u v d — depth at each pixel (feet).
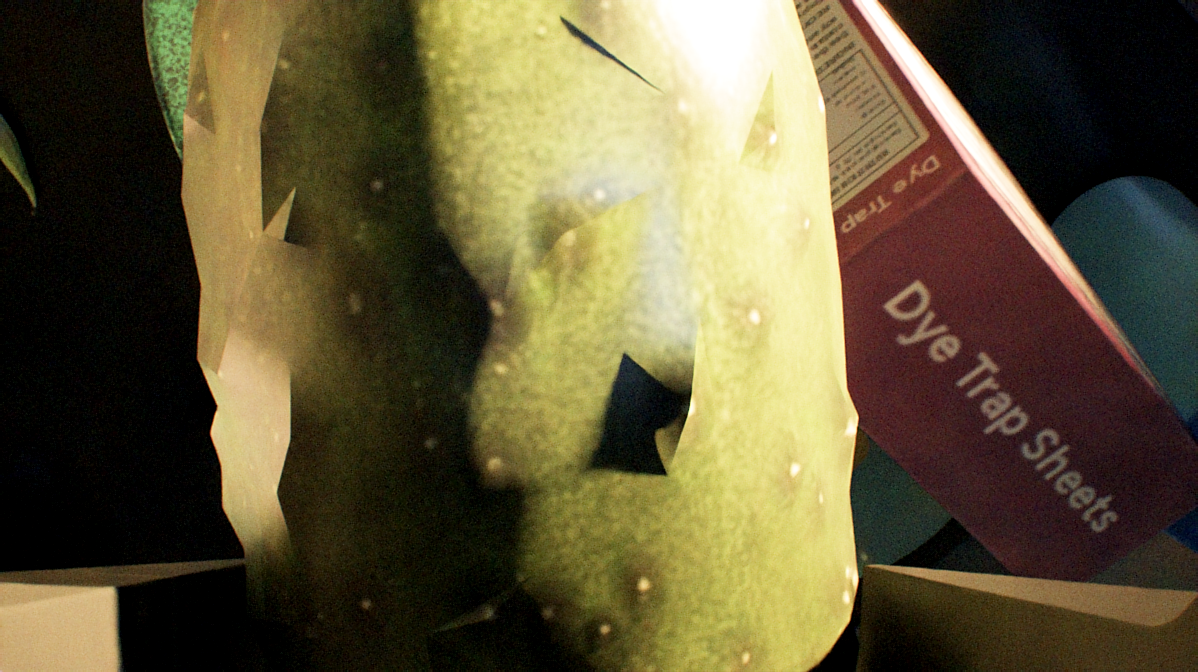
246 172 0.326
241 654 0.411
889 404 0.916
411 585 0.334
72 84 1.239
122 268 1.348
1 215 1.297
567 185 0.315
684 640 0.344
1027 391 0.929
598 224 0.316
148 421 1.449
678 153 0.320
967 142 0.943
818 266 0.353
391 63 0.309
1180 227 1.352
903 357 0.897
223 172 0.335
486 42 0.311
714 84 0.323
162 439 1.464
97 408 1.431
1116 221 1.394
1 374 1.391
